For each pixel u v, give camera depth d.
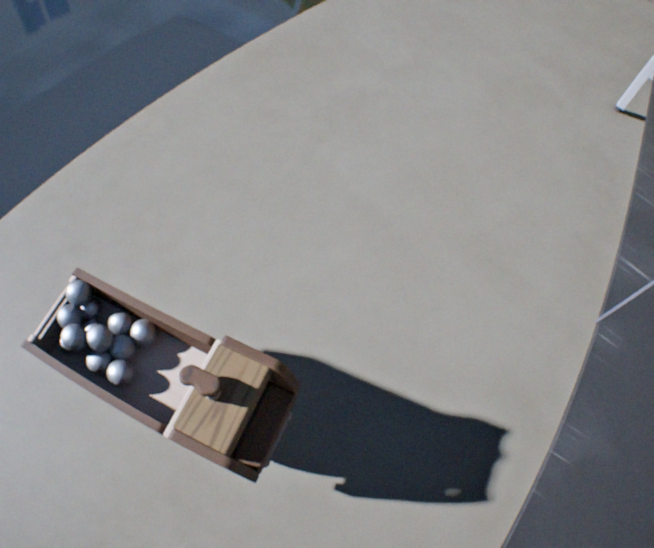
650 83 1.591
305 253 0.996
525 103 1.367
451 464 0.785
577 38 1.700
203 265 0.962
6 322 0.853
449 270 1.003
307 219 1.043
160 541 0.680
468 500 0.751
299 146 1.162
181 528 0.696
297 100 1.258
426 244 1.034
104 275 0.931
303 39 1.432
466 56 1.475
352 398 0.841
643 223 0.838
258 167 1.114
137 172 1.081
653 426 0.610
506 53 1.526
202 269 0.957
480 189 1.139
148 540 0.678
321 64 1.361
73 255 0.949
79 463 0.731
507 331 0.935
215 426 0.525
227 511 0.719
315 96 1.273
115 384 0.616
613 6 1.991
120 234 0.986
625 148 1.319
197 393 0.544
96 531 0.674
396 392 0.852
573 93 1.446
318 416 0.819
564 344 0.927
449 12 1.649
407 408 0.837
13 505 0.674
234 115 1.207
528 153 1.236
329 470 0.769
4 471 0.703
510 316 0.954
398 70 1.380
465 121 1.277
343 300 0.945
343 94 1.288
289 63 1.351
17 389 0.785
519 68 1.481
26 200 1.017
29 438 0.741
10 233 0.965
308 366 0.867
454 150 1.206
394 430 0.814
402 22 1.556
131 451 0.755
